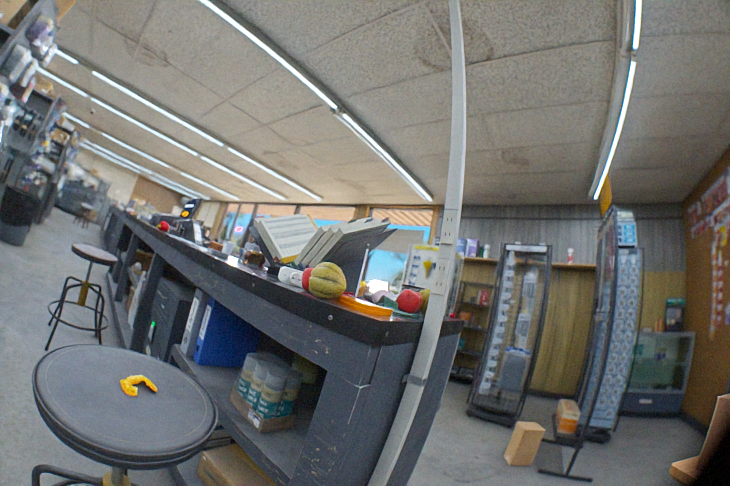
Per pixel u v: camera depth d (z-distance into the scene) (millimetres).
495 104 1892
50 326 1288
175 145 5275
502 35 1311
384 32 1648
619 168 1787
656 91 918
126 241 3426
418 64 1822
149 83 3064
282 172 5080
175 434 284
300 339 580
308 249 925
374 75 2088
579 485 525
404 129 2690
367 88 2272
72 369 305
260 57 2229
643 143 1348
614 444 747
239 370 1077
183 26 1996
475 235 3744
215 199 10485
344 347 499
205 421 349
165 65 2621
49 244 3157
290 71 2242
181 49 2312
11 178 2622
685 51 552
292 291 652
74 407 227
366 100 2433
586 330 2096
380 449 509
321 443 422
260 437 613
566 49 1150
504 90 1717
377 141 2982
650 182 1650
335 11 1591
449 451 1208
